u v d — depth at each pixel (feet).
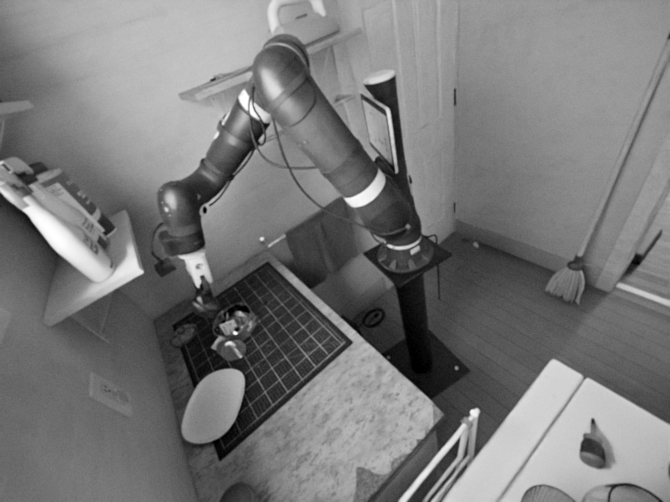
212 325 3.503
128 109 2.906
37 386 1.557
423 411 2.209
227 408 2.618
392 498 2.331
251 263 4.267
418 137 5.546
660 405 4.088
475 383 4.938
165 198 2.234
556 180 5.134
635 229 4.584
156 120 3.074
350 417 2.317
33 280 2.129
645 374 4.399
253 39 3.298
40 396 1.533
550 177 5.184
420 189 6.235
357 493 1.951
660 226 6.271
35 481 1.234
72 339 2.088
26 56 2.396
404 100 4.983
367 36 4.126
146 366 2.851
